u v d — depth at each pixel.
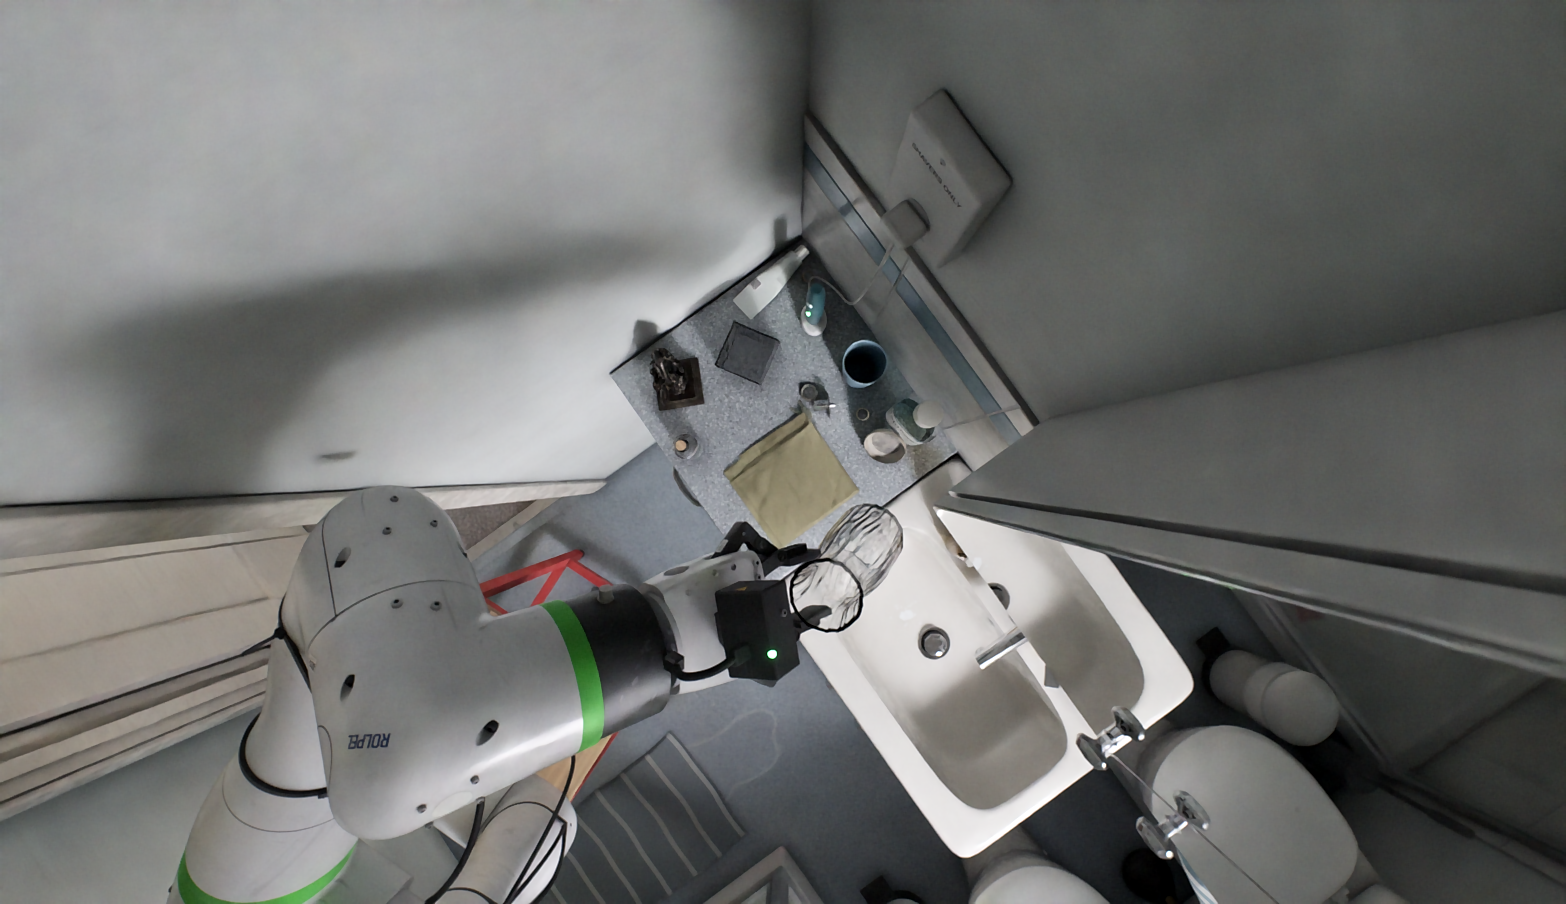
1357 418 0.232
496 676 0.367
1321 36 0.225
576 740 0.395
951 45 0.403
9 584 1.183
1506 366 0.204
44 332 0.364
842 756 1.837
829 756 1.837
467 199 0.475
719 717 1.842
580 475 1.610
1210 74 0.266
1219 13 0.249
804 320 1.023
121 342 0.399
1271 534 0.201
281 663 0.429
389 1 0.319
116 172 0.313
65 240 0.327
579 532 1.865
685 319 1.053
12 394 0.387
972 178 0.435
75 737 1.139
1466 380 0.210
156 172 0.323
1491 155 0.206
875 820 1.829
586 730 0.397
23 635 1.150
